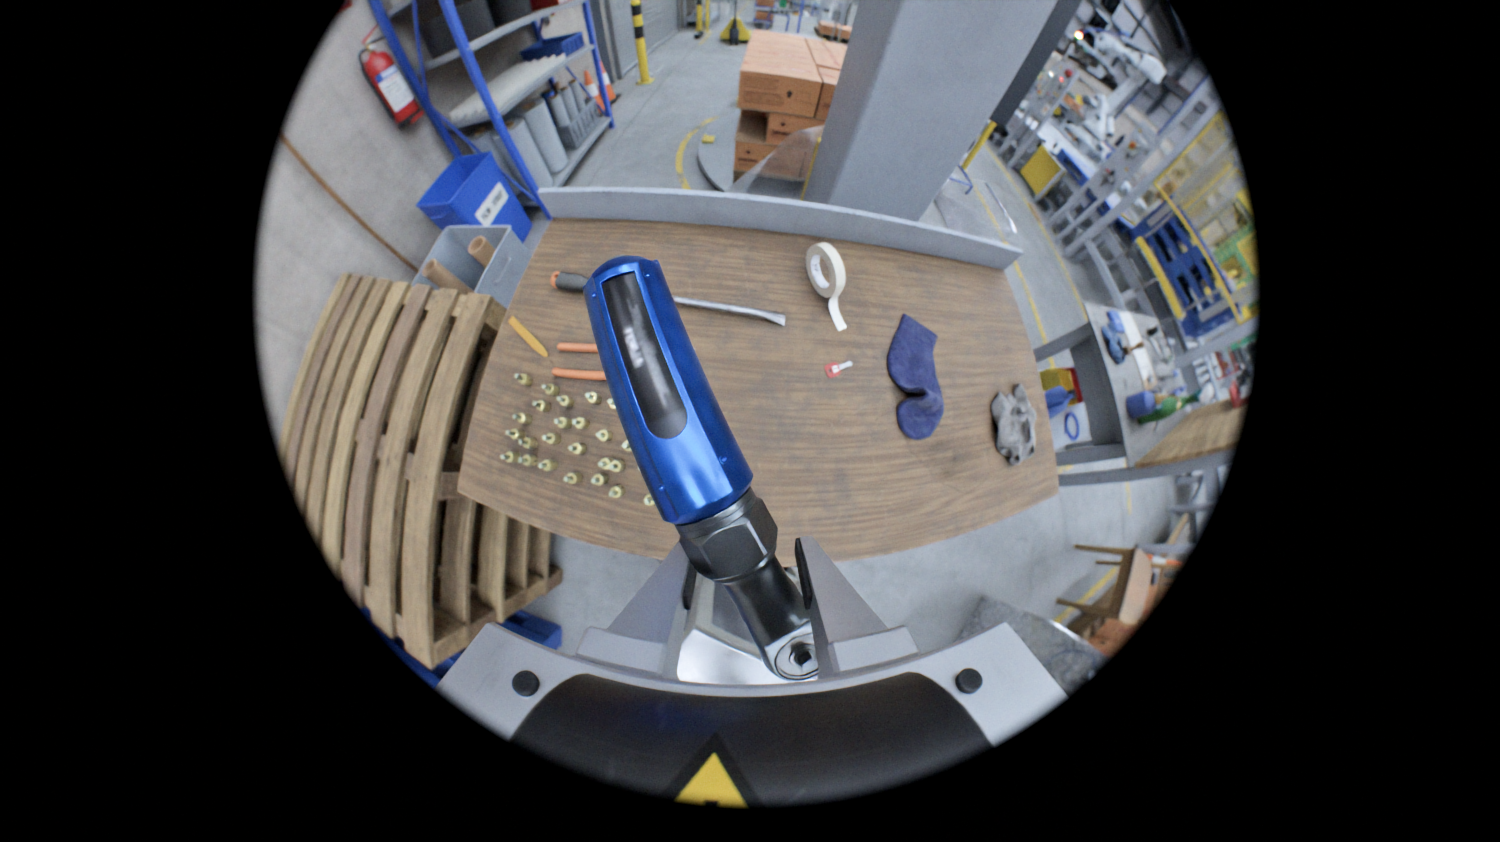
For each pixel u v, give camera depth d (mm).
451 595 261
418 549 229
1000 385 451
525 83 1049
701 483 83
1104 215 1560
